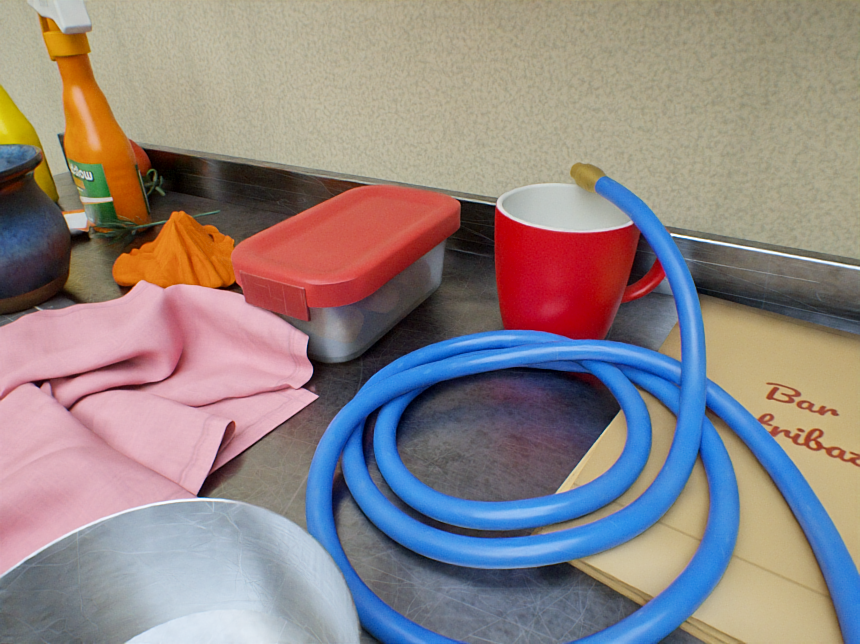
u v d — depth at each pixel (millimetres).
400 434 306
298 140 572
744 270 399
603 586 227
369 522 256
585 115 427
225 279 451
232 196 622
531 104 443
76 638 190
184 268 442
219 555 203
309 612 202
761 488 253
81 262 502
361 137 534
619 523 224
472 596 224
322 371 356
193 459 279
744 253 394
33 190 407
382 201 436
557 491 259
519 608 220
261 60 548
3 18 715
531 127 451
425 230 376
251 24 534
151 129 674
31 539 242
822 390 313
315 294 317
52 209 420
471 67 452
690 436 259
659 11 372
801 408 300
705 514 242
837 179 367
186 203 633
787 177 381
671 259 299
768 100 365
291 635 208
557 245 321
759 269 394
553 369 349
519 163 470
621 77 402
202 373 344
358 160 548
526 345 328
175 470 274
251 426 311
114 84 669
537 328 359
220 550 202
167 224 472
